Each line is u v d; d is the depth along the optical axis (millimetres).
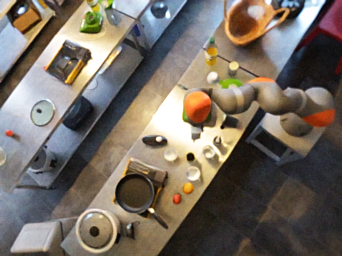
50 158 2557
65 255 1993
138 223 1741
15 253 1863
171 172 1781
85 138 2899
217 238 2277
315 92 1400
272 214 2209
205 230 2324
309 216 2123
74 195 2749
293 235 2117
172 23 3016
